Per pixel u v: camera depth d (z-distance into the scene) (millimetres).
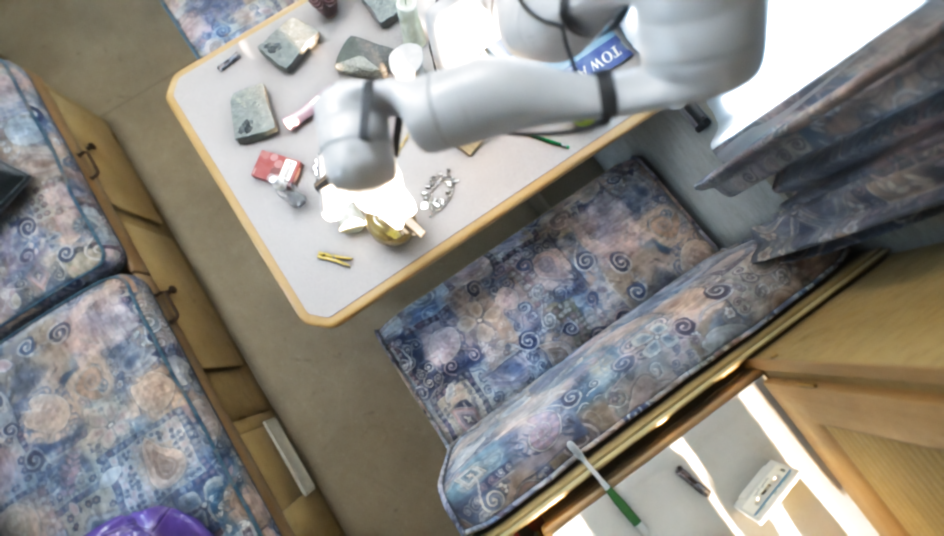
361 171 400
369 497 1476
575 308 1135
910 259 704
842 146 681
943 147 523
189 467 1066
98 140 1565
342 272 909
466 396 1107
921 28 490
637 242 1171
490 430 879
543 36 458
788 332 746
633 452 755
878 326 584
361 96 399
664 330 800
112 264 1221
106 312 1146
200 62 1013
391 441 1508
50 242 1186
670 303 865
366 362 1560
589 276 1155
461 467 786
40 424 1094
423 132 386
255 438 1302
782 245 757
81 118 1552
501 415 973
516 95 362
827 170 729
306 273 911
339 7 1029
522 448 757
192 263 1647
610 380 781
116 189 1467
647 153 1220
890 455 558
